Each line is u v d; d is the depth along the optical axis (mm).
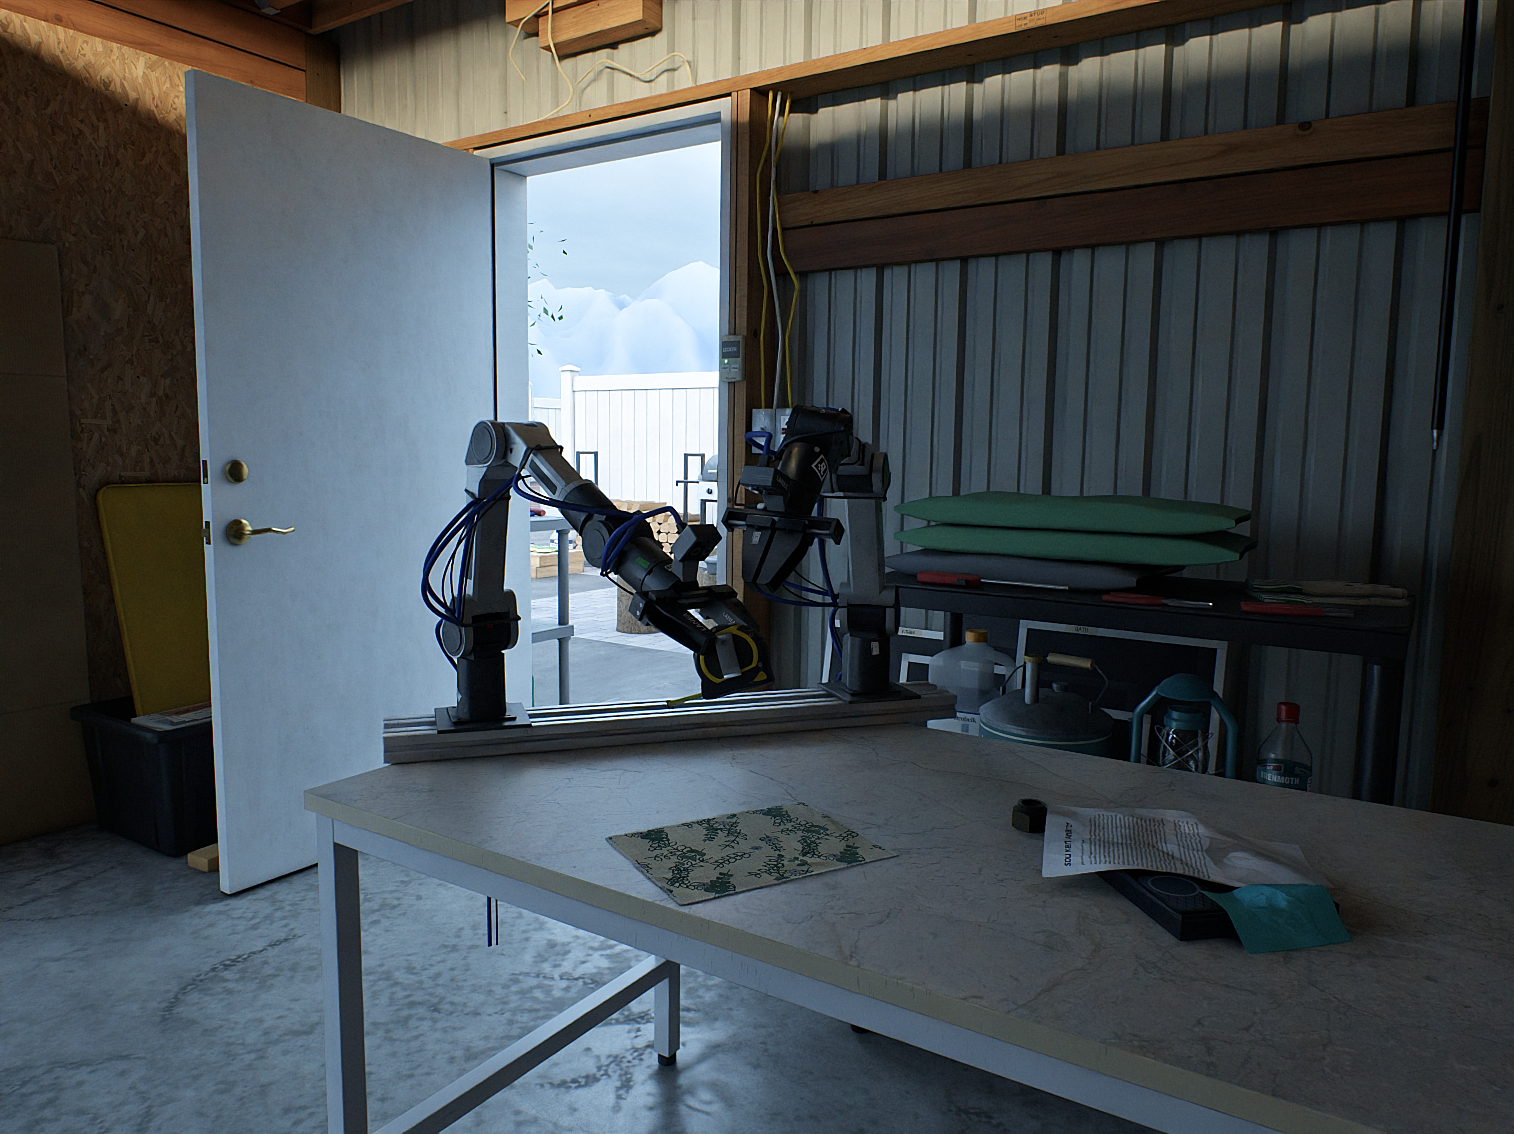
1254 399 2194
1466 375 1985
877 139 2620
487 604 1475
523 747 1484
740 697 1669
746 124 2667
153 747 2853
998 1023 823
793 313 2673
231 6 3412
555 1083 1905
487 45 3349
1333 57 2065
